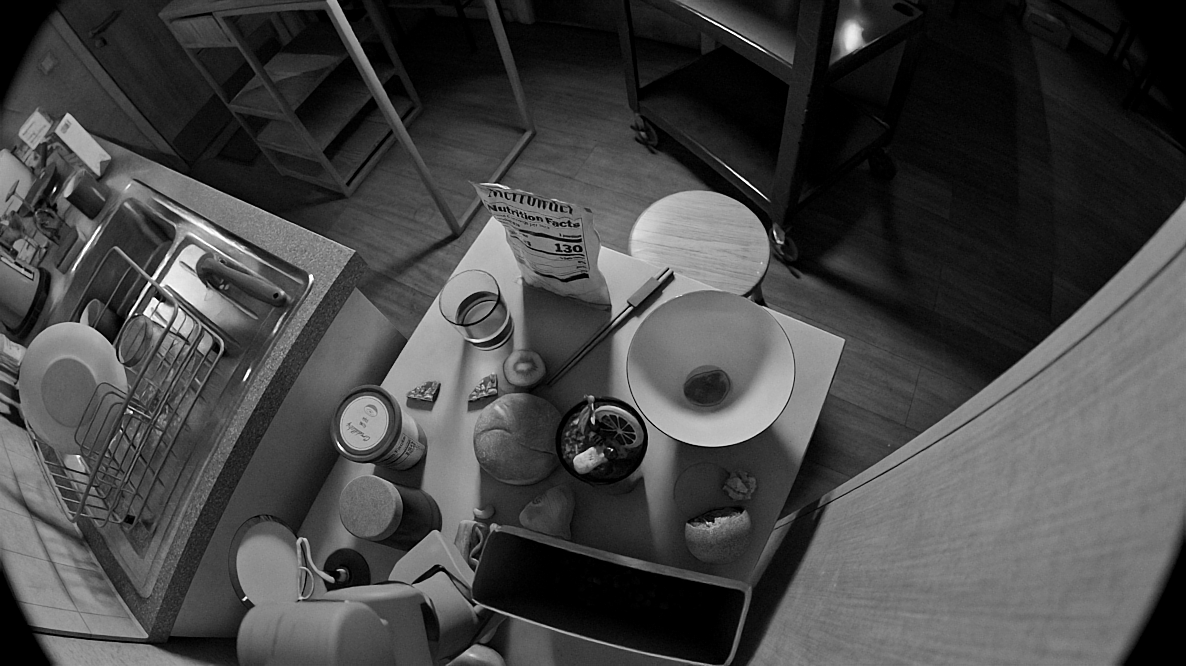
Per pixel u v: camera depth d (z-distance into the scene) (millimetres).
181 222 750
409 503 591
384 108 1247
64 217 884
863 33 1050
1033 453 180
